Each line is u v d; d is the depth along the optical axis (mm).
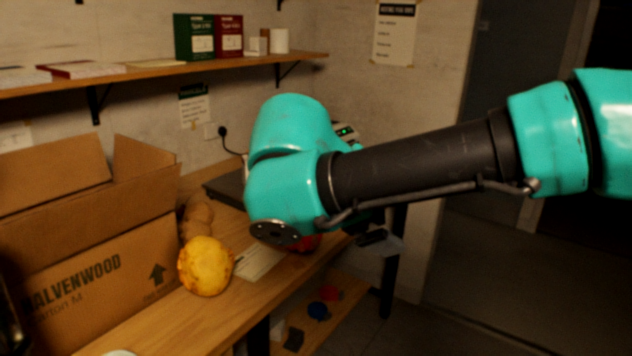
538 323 2072
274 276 959
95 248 688
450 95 1739
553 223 3184
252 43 1492
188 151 1518
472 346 1911
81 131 1137
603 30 5207
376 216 435
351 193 311
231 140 1709
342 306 1871
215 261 821
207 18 1233
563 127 227
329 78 2073
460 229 3028
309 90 2123
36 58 977
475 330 2016
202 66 1168
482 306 2196
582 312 2160
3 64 915
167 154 812
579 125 223
